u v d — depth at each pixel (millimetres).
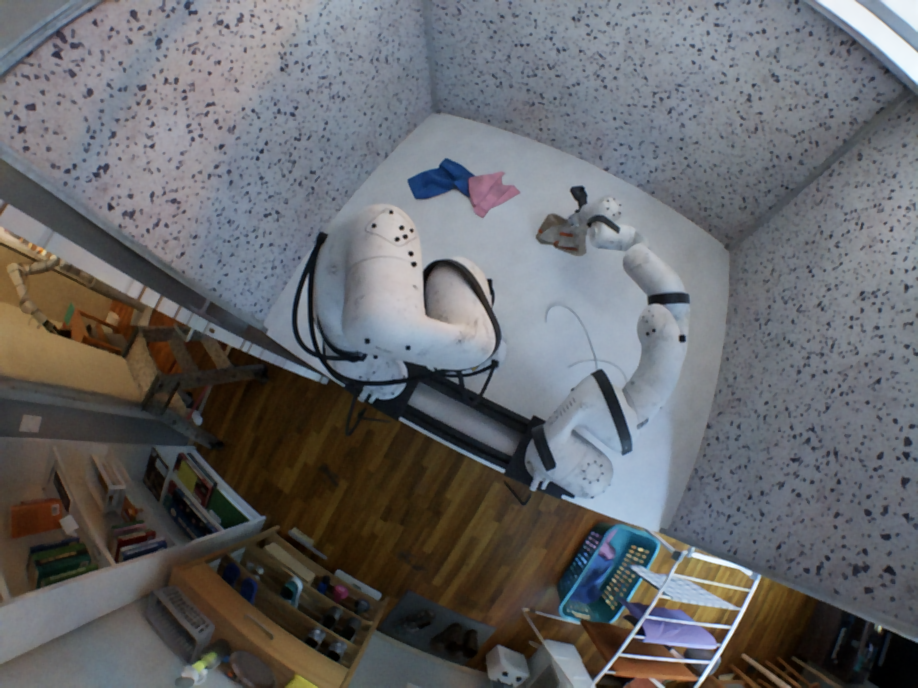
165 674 342
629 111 804
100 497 699
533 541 1462
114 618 370
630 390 494
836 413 326
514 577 1399
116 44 151
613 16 506
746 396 681
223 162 514
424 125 1202
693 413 846
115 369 1261
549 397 876
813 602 989
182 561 769
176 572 620
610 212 718
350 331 286
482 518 1509
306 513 1502
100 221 283
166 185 402
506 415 832
